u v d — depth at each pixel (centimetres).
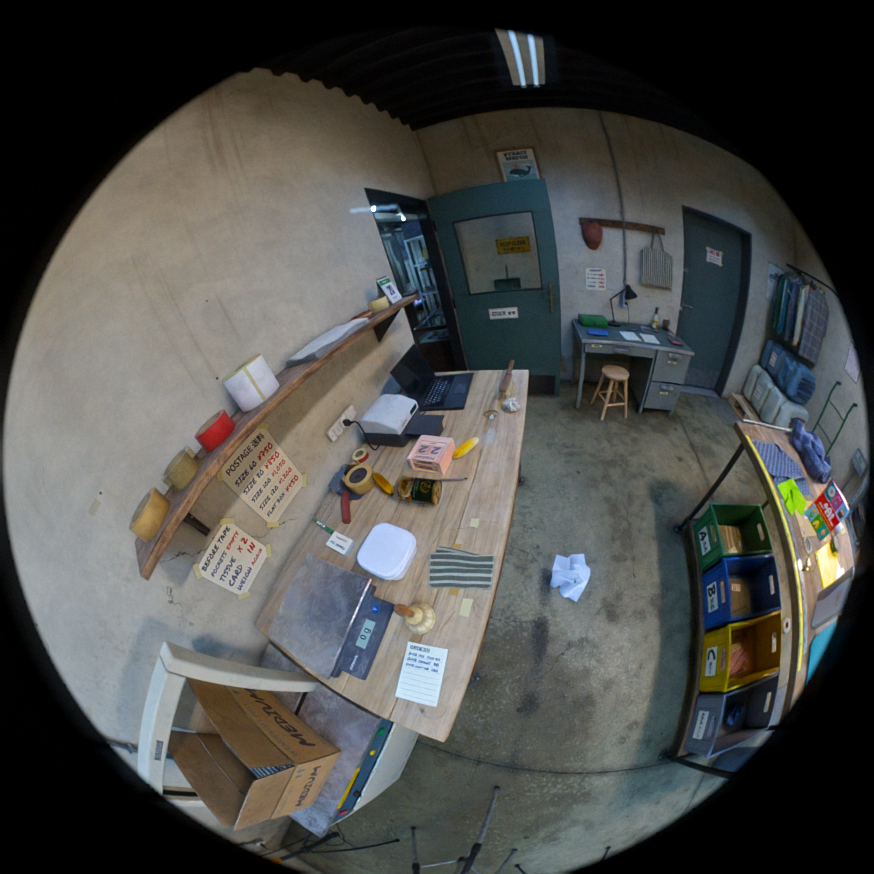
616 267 147.4
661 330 158.5
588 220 125.7
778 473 36.5
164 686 13.6
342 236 78.6
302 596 59.6
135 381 28.3
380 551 63.0
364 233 89.8
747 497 97.7
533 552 141.1
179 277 30.7
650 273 130.9
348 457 104.9
